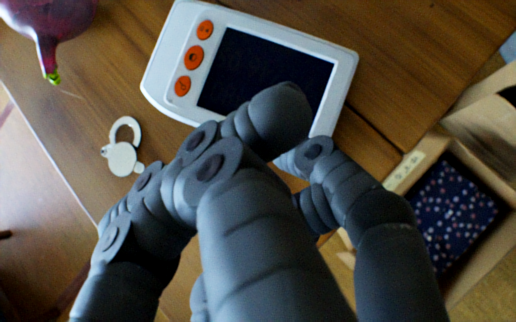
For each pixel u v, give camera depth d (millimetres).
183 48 180
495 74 580
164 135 215
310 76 174
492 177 566
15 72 270
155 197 73
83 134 237
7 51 276
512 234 553
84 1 210
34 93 259
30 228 1172
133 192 86
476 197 604
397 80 176
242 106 75
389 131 175
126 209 85
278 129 66
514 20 159
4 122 1267
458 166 685
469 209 603
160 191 73
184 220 68
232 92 178
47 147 249
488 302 718
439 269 599
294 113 66
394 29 178
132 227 71
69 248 1103
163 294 207
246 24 176
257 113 68
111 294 61
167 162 213
